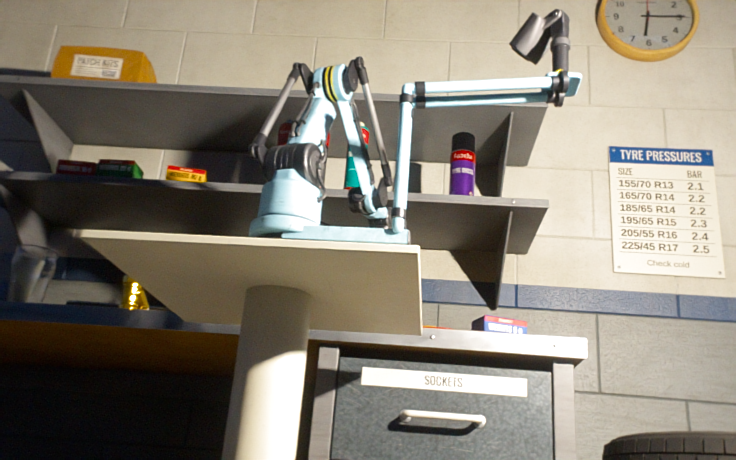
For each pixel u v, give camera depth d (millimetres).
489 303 2067
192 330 1461
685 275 2060
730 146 2204
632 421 1931
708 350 1988
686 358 1984
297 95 1939
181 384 1969
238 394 1056
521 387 1409
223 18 2474
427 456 1373
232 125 2118
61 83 1990
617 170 2188
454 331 1432
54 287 2154
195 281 1116
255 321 1086
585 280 2077
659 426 1924
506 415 1393
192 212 2011
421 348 1440
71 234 2213
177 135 2205
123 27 2483
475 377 1420
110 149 2313
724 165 2183
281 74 2382
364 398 1418
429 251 2133
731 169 2177
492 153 2149
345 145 2175
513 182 2199
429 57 2377
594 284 2071
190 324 1465
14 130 2355
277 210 1148
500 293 2076
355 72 1399
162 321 1471
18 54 2461
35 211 2104
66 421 2010
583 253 2107
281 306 1091
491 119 1970
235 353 1641
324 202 1870
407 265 965
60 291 2148
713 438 1350
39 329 1556
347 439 1392
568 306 2052
